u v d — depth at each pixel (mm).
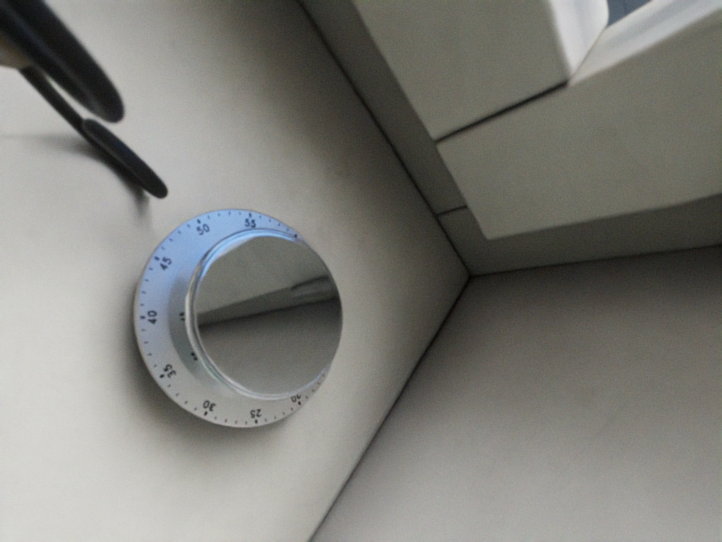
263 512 183
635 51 115
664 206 146
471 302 256
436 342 251
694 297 161
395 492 195
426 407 220
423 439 206
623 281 191
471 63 139
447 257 250
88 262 128
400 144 212
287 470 189
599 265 208
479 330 234
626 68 117
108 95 59
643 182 143
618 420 150
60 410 127
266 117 163
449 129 167
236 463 172
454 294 257
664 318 164
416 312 236
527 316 217
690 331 153
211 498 166
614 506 132
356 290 206
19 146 112
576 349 183
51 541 127
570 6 122
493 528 154
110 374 136
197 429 160
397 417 229
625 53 118
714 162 125
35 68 92
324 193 187
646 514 124
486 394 200
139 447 145
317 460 200
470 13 126
